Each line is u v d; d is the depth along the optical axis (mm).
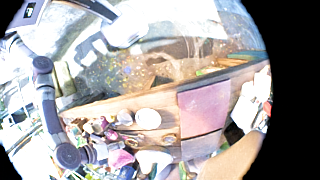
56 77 1209
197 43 659
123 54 1020
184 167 70
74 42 1230
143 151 332
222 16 312
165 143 310
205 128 225
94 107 409
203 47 644
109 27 690
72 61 1406
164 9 628
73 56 1351
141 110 284
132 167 1246
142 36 778
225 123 194
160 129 316
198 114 222
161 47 833
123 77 1137
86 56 1233
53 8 293
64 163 92
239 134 102
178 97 231
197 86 212
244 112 96
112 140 474
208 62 681
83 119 459
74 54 1323
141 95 298
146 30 711
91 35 1062
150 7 668
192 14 528
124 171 1163
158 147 327
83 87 1523
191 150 281
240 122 103
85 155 152
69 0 183
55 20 486
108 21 617
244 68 102
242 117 100
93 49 1140
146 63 964
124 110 321
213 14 382
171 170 728
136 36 712
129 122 336
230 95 163
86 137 229
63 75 1337
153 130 329
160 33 774
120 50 1013
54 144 107
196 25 572
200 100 207
